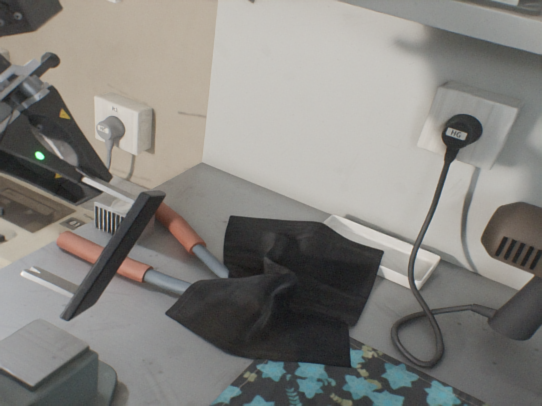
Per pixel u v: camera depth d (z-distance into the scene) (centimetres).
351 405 63.9
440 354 70.5
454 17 55.9
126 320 69.8
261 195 94.1
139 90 102.6
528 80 70.3
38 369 53.3
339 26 78.0
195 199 91.0
